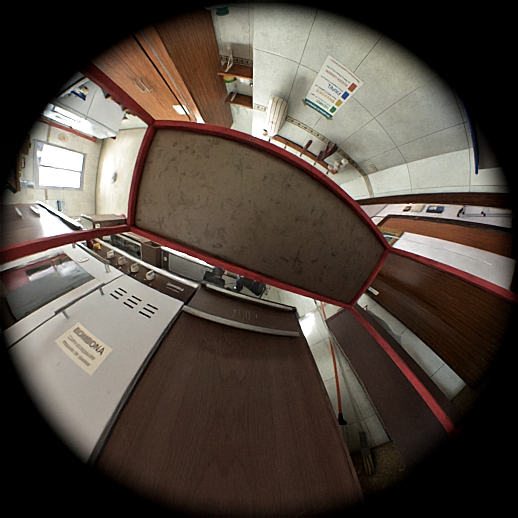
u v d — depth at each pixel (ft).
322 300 1.399
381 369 0.790
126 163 3.311
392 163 1.007
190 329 0.948
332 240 1.123
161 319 0.837
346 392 1.260
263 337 1.235
